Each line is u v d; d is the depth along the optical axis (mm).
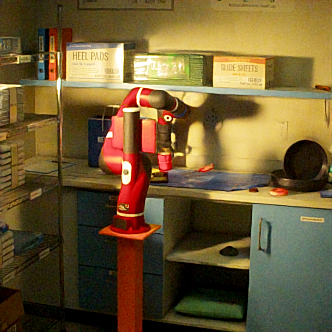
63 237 3893
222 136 4288
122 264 3561
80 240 3997
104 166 3617
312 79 4075
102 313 4053
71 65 4208
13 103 3447
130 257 3538
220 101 4258
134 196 3481
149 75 4069
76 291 4080
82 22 4439
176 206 4069
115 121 3545
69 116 4565
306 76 4083
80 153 4561
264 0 4084
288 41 4082
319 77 4062
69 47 4194
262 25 4112
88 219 3961
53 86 4369
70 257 4056
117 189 3868
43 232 4082
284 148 4188
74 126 4566
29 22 4462
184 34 4258
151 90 3763
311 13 4017
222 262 3826
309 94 3796
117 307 3614
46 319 4203
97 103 4494
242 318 3971
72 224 4017
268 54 4129
